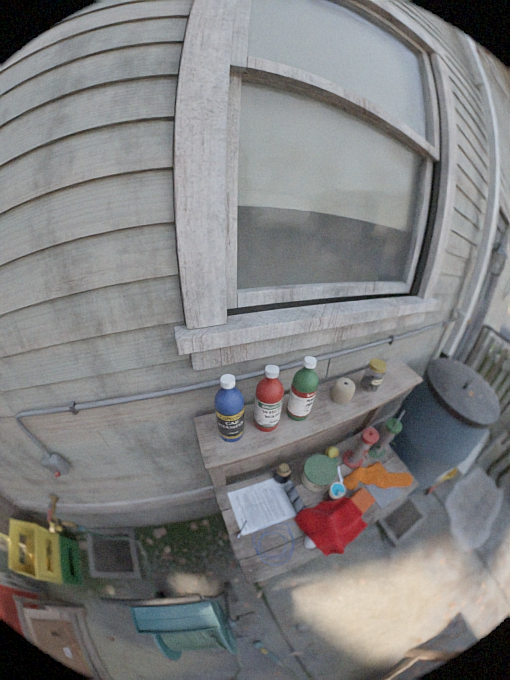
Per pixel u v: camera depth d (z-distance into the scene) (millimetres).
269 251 1003
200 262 426
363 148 508
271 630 568
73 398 496
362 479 858
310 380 557
